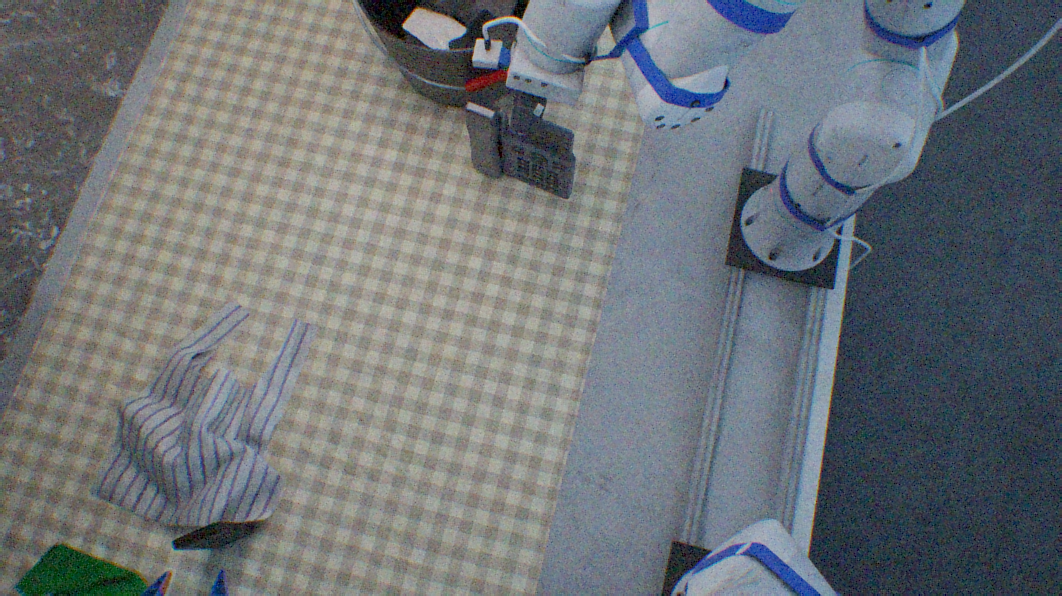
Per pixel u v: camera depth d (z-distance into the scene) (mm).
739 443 1223
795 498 1198
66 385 1247
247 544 1175
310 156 1369
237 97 1404
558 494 1200
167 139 1379
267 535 1179
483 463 1212
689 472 1210
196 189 1350
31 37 1154
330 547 1174
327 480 1204
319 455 1215
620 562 1170
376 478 1205
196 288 1296
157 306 1287
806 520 1191
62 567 1158
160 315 1282
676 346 1270
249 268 1307
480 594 1155
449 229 1329
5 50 1112
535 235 1326
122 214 1336
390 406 1239
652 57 881
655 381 1252
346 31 1447
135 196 1346
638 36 902
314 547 1174
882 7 835
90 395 1242
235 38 1442
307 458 1214
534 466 1211
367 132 1384
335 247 1319
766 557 741
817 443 1226
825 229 1130
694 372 1257
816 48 1439
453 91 1319
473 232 1327
